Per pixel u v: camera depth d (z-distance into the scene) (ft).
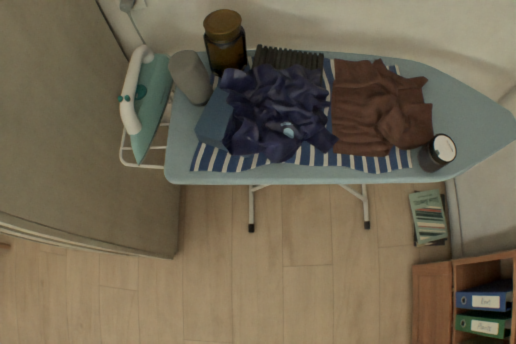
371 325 4.367
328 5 2.248
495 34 2.217
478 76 2.961
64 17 1.543
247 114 1.922
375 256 4.737
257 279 4.603
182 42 2.662
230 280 4.587
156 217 3.799
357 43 2.701
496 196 3.608
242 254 4.723
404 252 4.756
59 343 3.990
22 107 1.280
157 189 3.874
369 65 2.366
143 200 3.364
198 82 1.965
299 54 2.235
